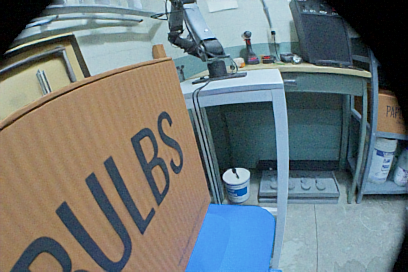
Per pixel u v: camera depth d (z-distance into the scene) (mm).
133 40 1180
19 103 454
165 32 1277
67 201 84
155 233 156
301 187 1246
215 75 609
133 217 131
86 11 627
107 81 107
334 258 818
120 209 120
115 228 114
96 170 103
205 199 270
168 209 177
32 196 65
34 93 504
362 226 879
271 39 1020
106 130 110
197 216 240
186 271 204
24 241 58
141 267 135
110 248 109
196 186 241
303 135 1384
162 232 165
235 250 216
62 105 79
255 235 236
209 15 1088
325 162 1316
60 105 78
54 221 75
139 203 139
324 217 1071
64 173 83
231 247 218
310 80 785
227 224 246
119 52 1081
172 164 186
